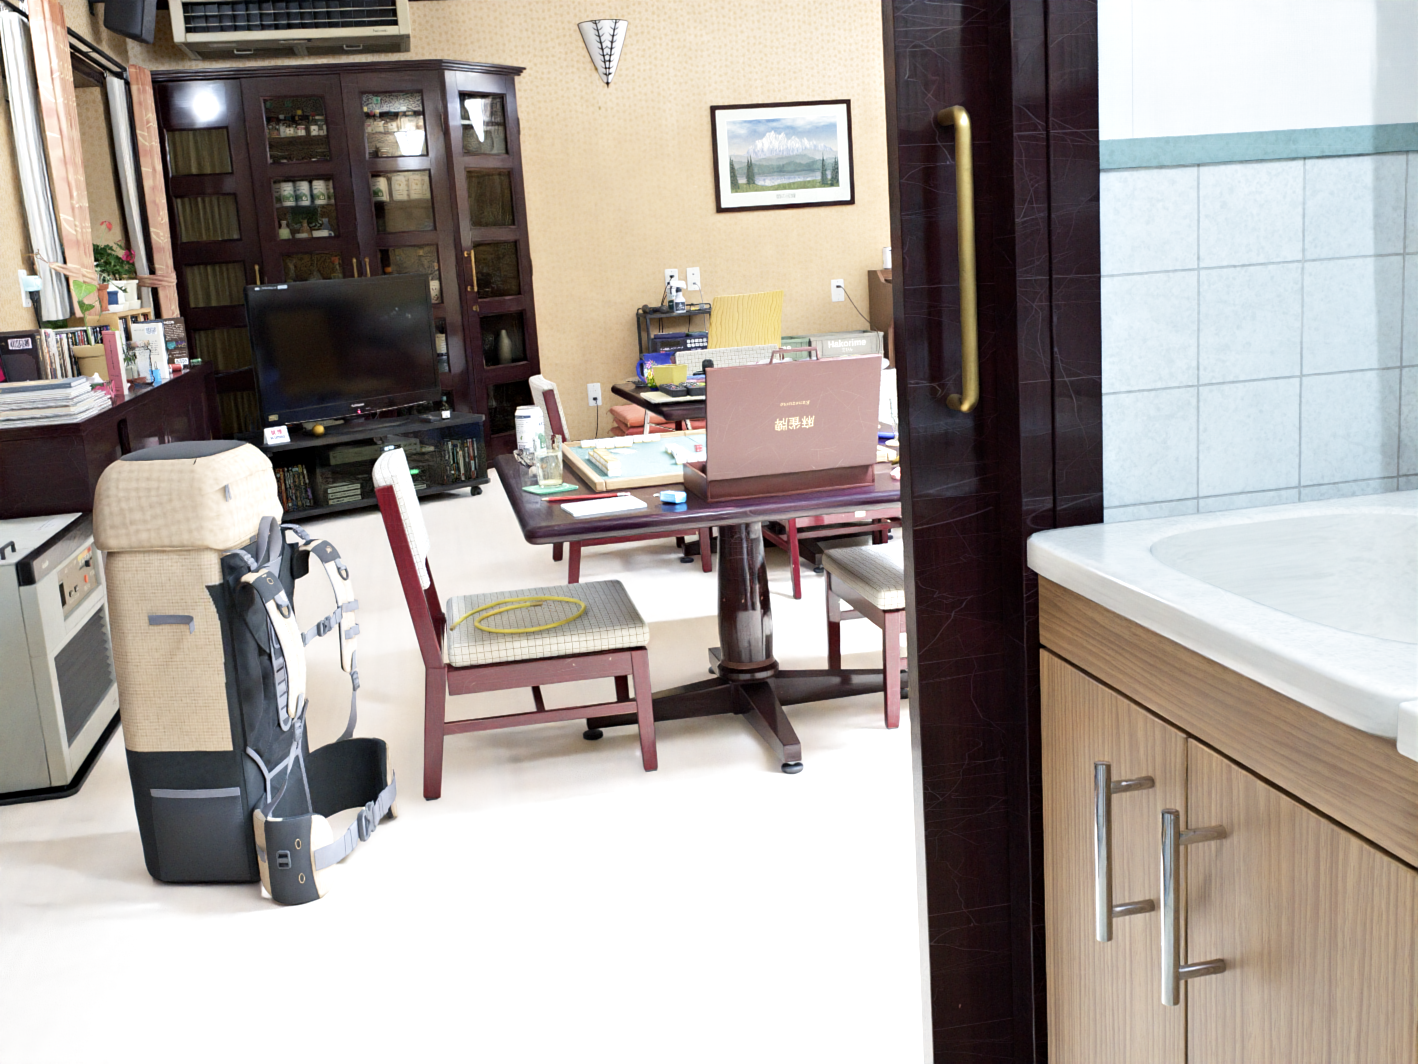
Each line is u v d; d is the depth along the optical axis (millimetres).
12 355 4048
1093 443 1207
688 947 2159
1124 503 1236
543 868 2472
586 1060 1874
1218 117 1190
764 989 2022
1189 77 1179
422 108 6836
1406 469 1288
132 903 2443
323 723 3348
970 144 1149
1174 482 1242
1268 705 862
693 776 2855
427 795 2815
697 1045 1892
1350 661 777
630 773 2894
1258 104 1195
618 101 7424
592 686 3494
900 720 3101
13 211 4591
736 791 2761
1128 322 1207
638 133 7474
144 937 2313
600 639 2830
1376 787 768
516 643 2801
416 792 2869
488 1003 2035
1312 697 780
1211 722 929
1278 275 1227
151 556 2377
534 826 2657
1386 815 762
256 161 6726
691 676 3521
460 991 2074
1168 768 992
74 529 3254
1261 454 1255
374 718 3360
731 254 7689
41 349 4103
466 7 7189
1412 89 1222
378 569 5020
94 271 4862
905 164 1188
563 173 7432
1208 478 1248
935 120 1186
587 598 3061
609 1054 1885
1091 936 1146
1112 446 1224
